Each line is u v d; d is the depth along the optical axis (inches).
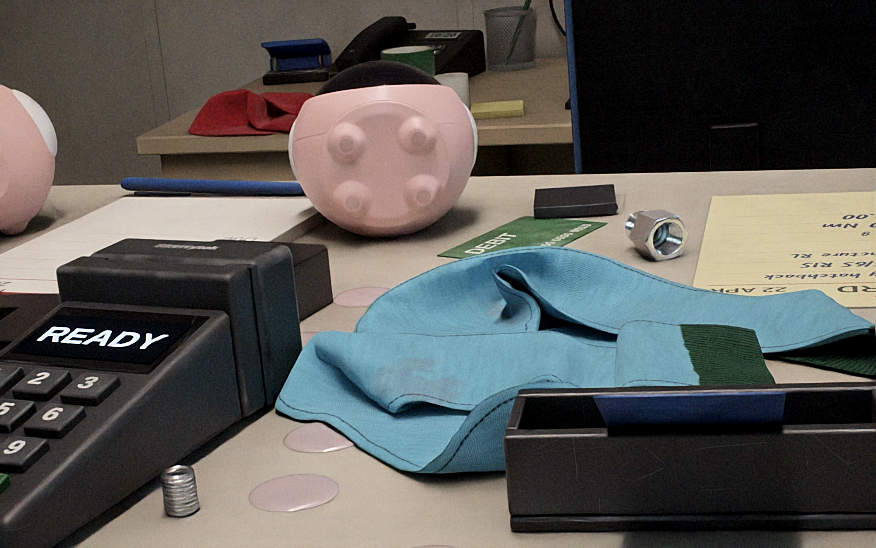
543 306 28.32
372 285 32.15
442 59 104.36
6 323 27.81
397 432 24.20
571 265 29.65
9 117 37.67
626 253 32.86
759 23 78.09
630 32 78.88
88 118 123.06
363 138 34.16
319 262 30.67
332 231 36.58
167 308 25.11
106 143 123.28
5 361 24.31
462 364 25.86
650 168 81.16
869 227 33.08
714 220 34.61
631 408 19.13
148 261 26.06
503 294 28.76
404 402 24.58
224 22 117.97
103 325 24.82
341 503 22.11
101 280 25.56
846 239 32.37
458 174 34.93
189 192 41.27
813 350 26.13
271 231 35.75
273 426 25.13
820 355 25.88
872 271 30.17
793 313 27.17
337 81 34.96
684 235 32.15
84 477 21.55
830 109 79.23
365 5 114.85
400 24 108.60
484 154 105.37
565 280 29.70
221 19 117.96
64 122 123.68
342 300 31.14
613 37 79.07
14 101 38.16
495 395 22.06
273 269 25.62
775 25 78.04
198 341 24.01
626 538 20.36
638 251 32.93
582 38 79.31
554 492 20.49
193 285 24.83
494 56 110.35
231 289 24.60
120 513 22.41
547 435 20.32
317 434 24.48
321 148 34.31
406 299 29.00
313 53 112.63
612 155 81.17
